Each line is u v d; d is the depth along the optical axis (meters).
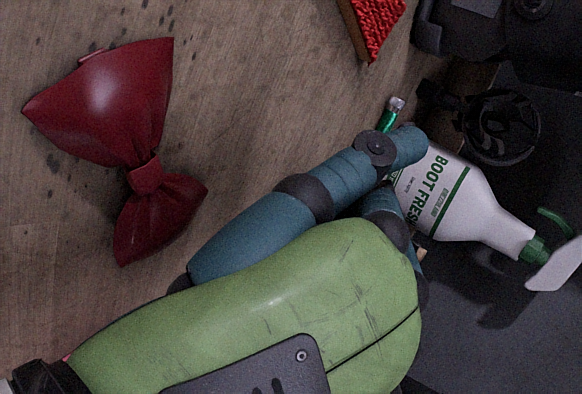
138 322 0.081
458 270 0.491
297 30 0.210
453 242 0.494
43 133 0.126
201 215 0.235
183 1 0.147
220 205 0.245
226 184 0.238
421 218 0.407
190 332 0.078
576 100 0.384
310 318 0.086
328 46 0.240
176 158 0.194
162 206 0.176
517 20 0.235
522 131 0.429
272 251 0.097
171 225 0.188
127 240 0.181
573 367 0.396
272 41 0.200
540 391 0.421
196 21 0.158
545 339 0.420
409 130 0.141
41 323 0.175
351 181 0.123
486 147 0.345
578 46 0.213
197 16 0.157
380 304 0.095
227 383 0.075
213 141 0.209
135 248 0.186
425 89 0.395
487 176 0.461
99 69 0.124
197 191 0.206
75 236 0.168
